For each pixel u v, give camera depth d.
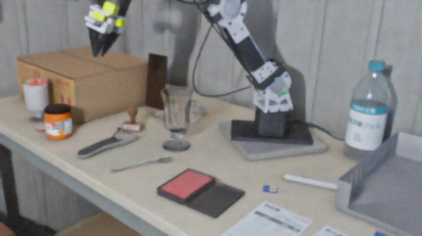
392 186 0.924
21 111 1.272
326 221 0.798
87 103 1.193
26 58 1.315
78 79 1.153
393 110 1.095
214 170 0.970
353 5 1.097
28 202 1.589
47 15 1.459
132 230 1.608
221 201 0.843
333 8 1.134
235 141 1.090
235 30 0.980
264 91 1.059
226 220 0.789
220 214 0.801
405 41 1.035
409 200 0.873
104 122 1.216
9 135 1.145
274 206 0.837
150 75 1.328
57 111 1.064
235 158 1.032
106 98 1.239
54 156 1.005
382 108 0.988
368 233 0.768
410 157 1.057
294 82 1.266
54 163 1.010
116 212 0.918
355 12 1.098
